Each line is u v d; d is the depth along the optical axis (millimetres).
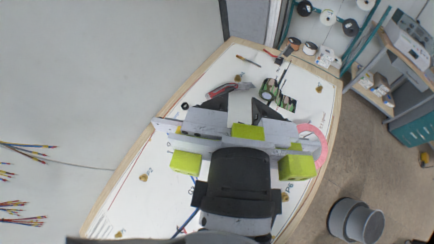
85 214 261
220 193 73
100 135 258
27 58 66
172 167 109
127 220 257
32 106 96
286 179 87
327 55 1047
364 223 298
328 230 557
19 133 76
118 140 317
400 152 525
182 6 270
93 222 253
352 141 855
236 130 99
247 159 85
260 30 1292
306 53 1318
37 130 111
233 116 351
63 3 78
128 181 315
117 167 343
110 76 224
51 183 147
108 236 229
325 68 1178
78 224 233
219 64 453
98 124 243
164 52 315
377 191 519
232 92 387
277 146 105
